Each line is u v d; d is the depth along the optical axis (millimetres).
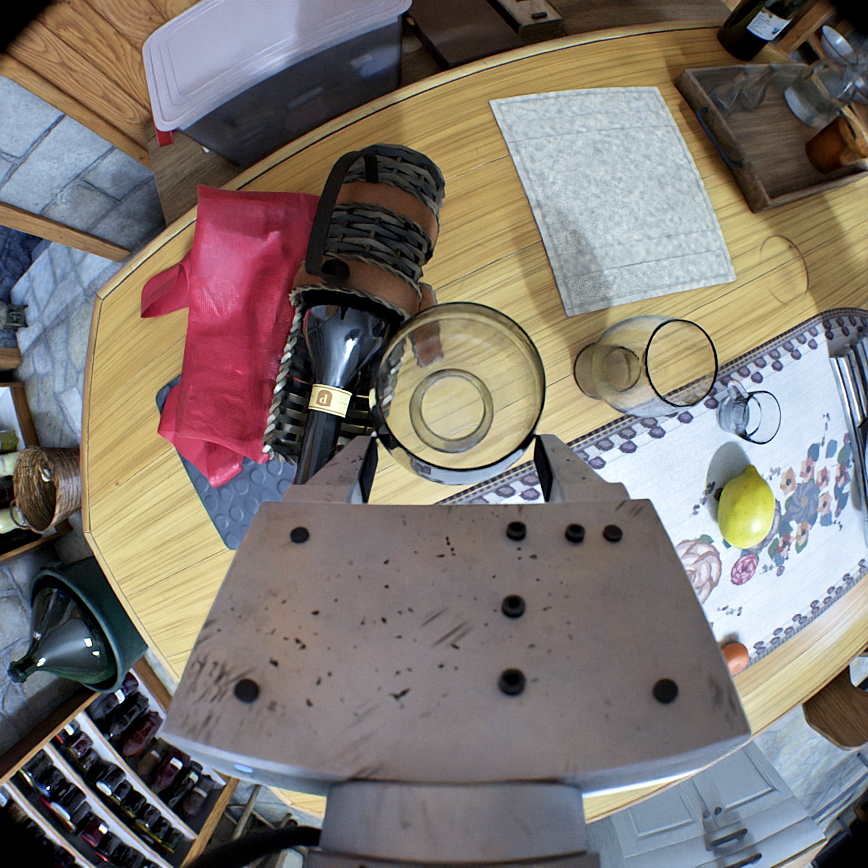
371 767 64
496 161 409
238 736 67
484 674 82
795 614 455
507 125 399
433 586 105
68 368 1233
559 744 67
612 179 402
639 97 386
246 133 681
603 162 400
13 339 1207
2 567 1008
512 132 400
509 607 95
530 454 444
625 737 66
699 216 402
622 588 100
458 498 451
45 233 788
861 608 453
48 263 1188
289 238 390
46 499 1215
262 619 94
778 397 424
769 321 415
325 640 90
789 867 543
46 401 1252
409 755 67
